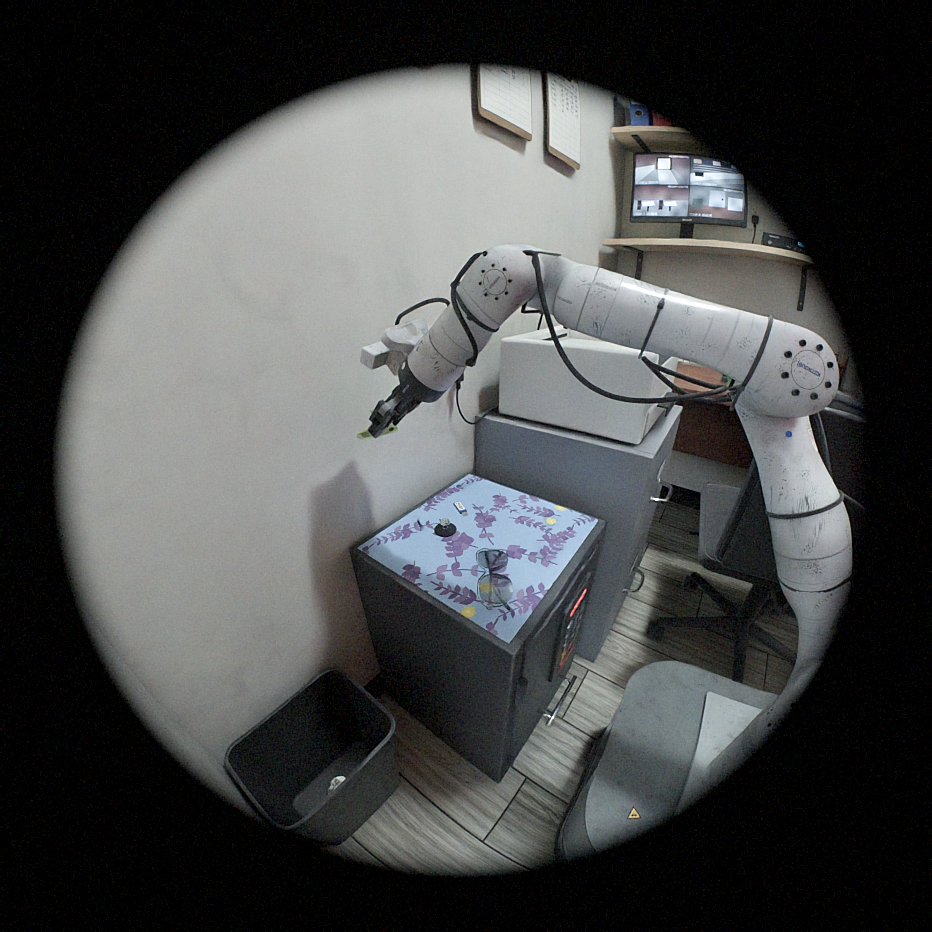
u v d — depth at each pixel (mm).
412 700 859
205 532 487
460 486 909
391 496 785
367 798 639
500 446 939
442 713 770
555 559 665
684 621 1051
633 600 1252
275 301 477
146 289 349
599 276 342
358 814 635
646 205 1223
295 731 690
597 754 743
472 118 639
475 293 378
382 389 680
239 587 553
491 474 999
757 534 655
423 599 597
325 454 620
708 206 1106
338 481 659
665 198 1176
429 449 844
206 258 390
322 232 497
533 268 360
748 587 1258
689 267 1354
